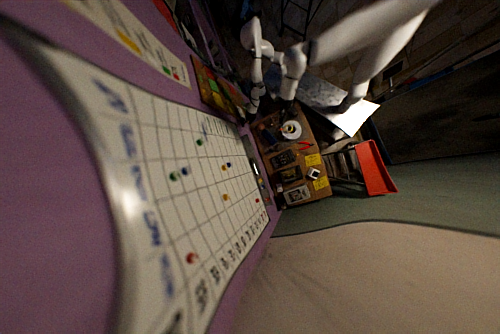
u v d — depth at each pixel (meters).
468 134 0.915
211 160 0.534
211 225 0.405
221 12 2.047
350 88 0.613
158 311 0.216
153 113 0.329
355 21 0.288
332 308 0.298
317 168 0.946
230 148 0.711
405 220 0.474
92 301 0.185
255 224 0.661
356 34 0.297
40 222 0.175
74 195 0.190
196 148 0.475
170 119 0.389
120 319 0.189
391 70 1.022
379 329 0.276
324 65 1.407
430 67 1.112
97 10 0.338
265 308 0.331
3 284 0.163
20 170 0.179
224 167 0.570
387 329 0.276
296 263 0.446
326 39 0.300
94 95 0.239
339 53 0.322
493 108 0.893
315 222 0.734
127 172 0.231
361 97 0.591
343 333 0.274
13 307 0.164
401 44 0.395
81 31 0.290
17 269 0.166
